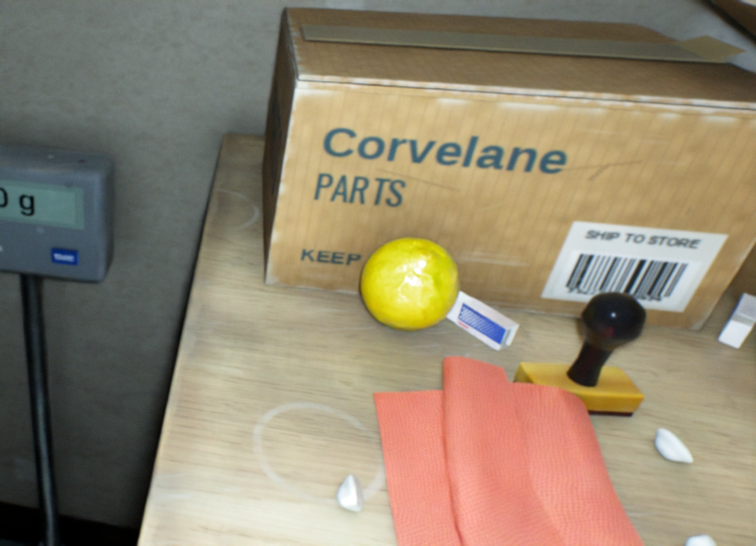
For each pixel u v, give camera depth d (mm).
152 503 320
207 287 480
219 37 703
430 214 433
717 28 607
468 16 557
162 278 884
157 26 710
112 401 1027
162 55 726
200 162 784
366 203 436
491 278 450
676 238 413
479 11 639
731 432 366
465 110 394
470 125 398
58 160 749
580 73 411
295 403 380
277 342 427
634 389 368
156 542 301
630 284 435
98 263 785
